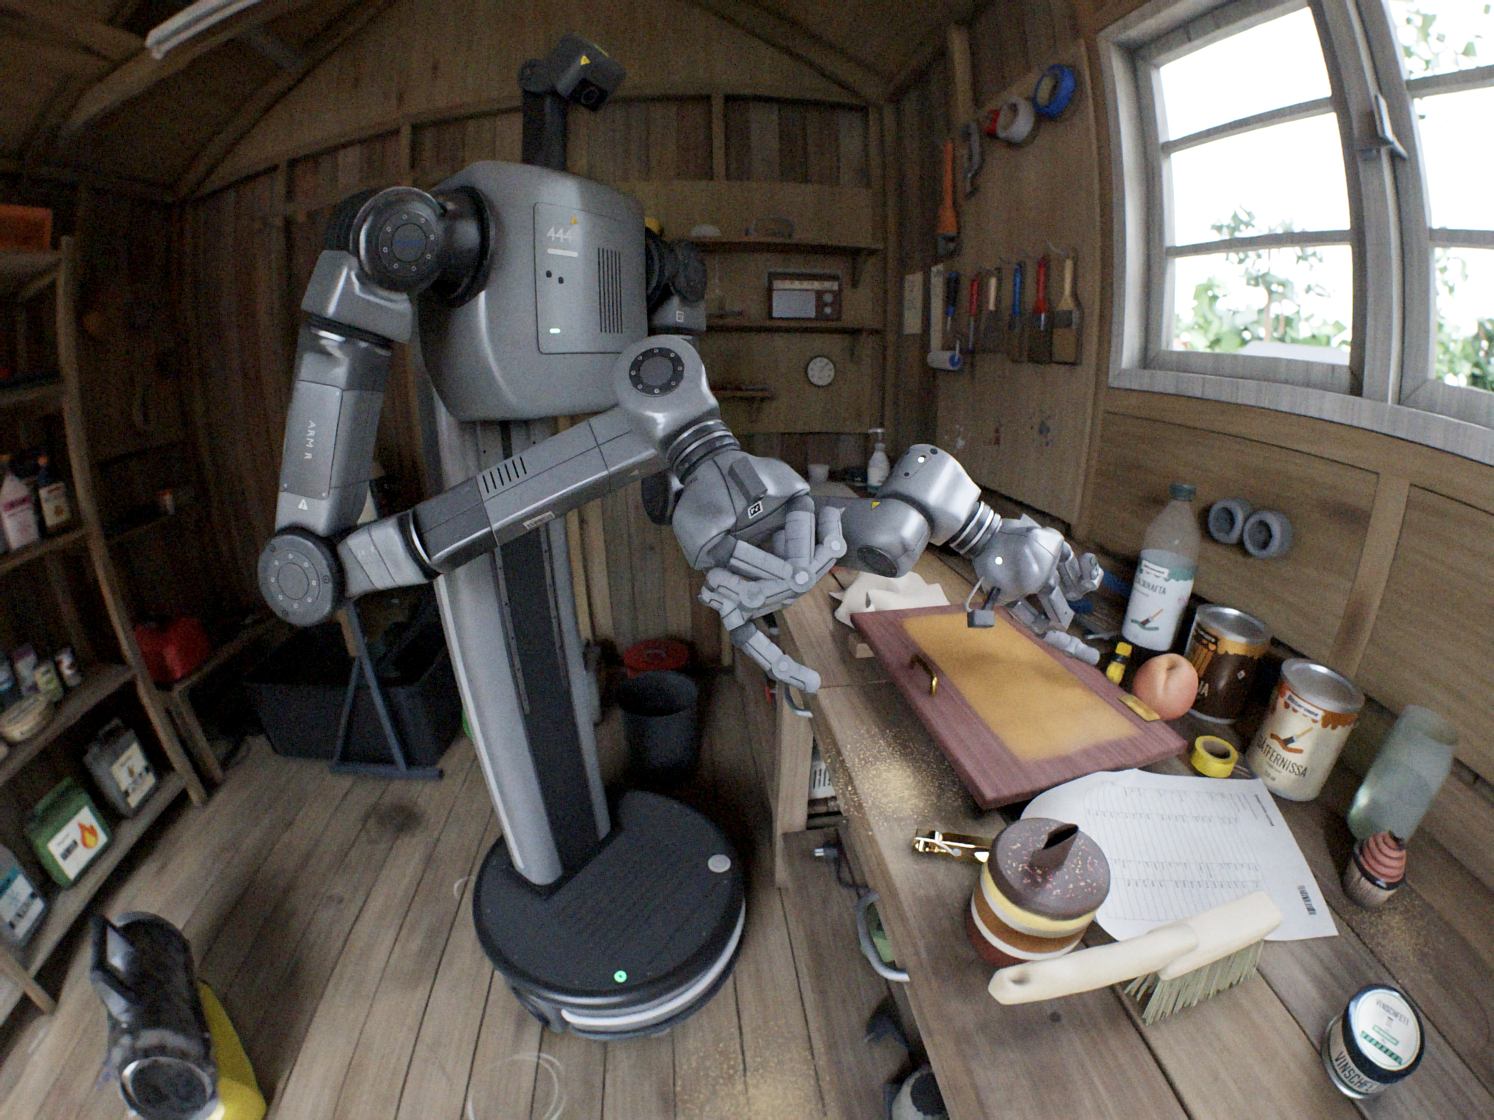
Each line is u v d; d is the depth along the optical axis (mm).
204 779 1432
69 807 764
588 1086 775
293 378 418
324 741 1619
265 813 1353
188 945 674
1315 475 442
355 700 1563
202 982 679
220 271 1553
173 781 1218
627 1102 750
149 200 1193
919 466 527
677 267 737
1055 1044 225
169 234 1366
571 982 793
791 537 411
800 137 1672
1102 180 720
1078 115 709
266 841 1246
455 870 1284
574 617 958
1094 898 255
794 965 1071
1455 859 185
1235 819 356
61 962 536
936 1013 274
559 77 492
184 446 1691
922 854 392
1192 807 384
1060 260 875
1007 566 513
